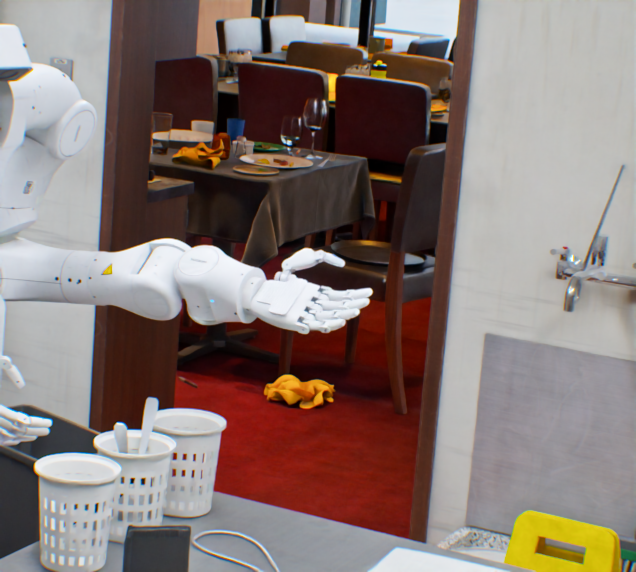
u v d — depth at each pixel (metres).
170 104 8.976
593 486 4.575
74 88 2.749
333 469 5.917
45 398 5.295
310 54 9.908
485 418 4.678
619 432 4.522
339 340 7.541
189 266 2.677
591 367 4.529
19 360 5.315
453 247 4.643
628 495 4.537
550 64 4.462
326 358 7.248
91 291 2.768
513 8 4.482
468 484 4.735
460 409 4.712
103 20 5.010
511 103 4.522
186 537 2.332
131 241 5.191
